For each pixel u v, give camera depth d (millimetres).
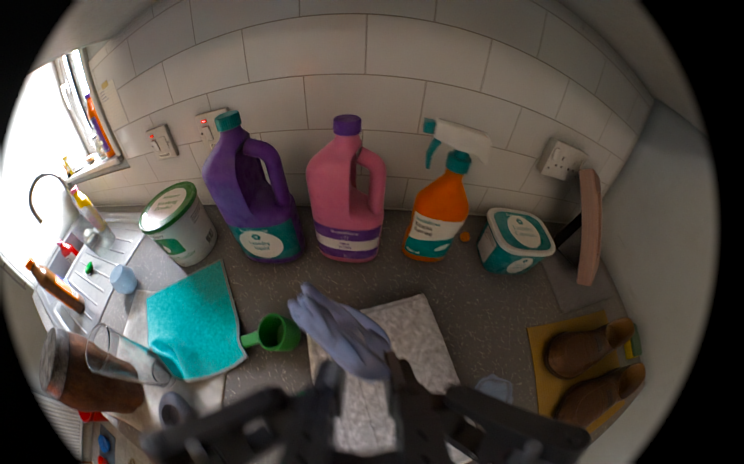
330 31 216
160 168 390
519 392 203
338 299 332
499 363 245
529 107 263
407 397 60
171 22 148
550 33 146
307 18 198
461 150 225
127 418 111
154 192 453
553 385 191
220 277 342
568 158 294
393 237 425
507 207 455
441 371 225
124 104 235
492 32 184
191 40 189
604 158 281
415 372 227
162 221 267
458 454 139
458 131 208
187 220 304
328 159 238
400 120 326
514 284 344
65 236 354
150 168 386
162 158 356
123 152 332
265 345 241
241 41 213
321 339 66
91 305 230
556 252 391
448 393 59
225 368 232
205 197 472
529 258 306
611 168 293
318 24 207
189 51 203
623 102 157
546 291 325
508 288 339
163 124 302
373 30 214
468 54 222
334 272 367
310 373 248
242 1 160
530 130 296
